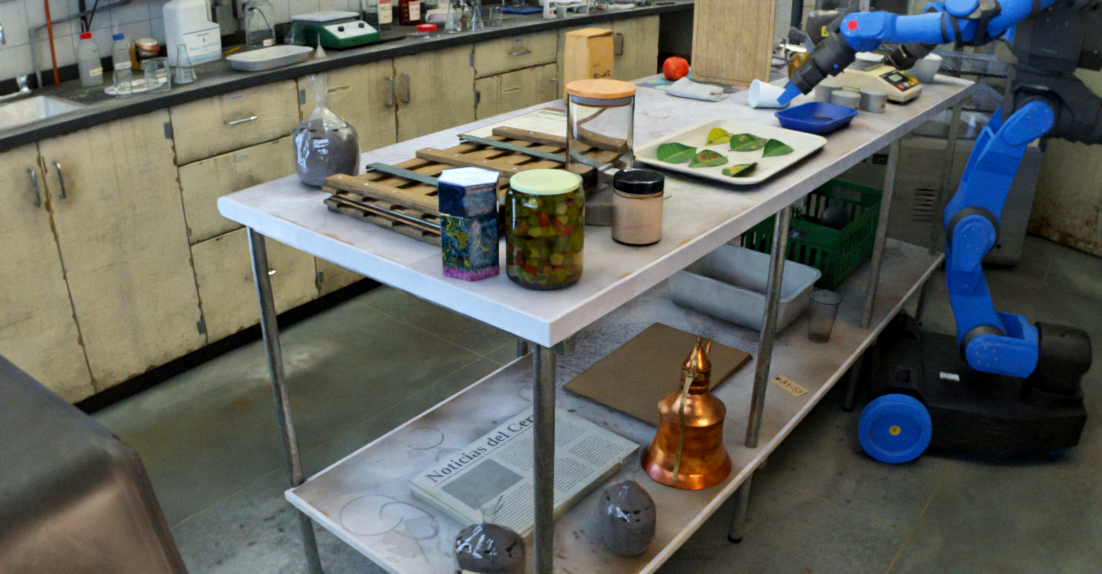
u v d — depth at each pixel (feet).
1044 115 6.104
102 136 6.871
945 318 9.747
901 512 6.575
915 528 6.387
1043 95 6.191
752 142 5.536
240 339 8.982
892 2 26.457
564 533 5.112
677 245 3.959
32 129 6.296
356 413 7.898
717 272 8.433
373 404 8.044
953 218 6.803
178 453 7.223
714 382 6.640
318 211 4.360
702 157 5.126
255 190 4.686
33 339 6.854
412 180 4.366
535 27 10.866
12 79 7.769
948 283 7.391
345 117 8.999
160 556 0.659
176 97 7.275
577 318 3.399
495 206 3.487
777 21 14.485
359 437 7.548
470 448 5.750
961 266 6.829
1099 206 11.440
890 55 7.694
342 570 6.007
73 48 8.266
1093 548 6.008
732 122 5.895
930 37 5.738
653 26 13.118
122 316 7.543
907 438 7.067
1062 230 12.030
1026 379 7.385
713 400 5.493
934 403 7.048
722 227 4.215
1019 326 7.242
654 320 7.677
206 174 7.853
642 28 12.897
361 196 4.141
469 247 3.503
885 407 6.956
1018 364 6.999
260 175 8.360
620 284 3.586
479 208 3.455
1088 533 6.176
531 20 11.213
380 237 4.028
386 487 5.490
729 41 7.229
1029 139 6.231
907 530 6.371
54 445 0.622
